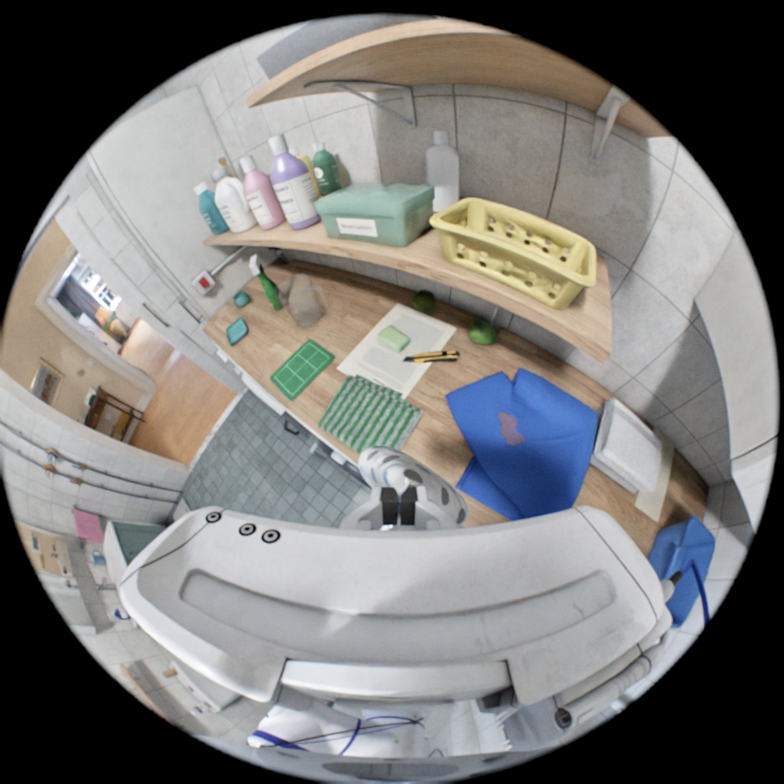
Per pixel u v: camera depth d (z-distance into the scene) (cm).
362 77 8.5
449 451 49.6
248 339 74.3
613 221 18.7
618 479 36.7
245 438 158.5
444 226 20.6
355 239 31.3
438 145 21.4
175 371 210.9
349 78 8.3
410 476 14.3
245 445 156.1
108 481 75.7
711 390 16.5
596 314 20.3
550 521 7.2
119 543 51.9
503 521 41.4
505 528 7.5
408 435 52.0
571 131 9.5
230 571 5.2
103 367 125.4
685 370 22.9
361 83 10.3
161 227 42.2
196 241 59.6
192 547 5.6
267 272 94.1
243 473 146.8
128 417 166.5
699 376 19.2
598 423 42.7
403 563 6.4
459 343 60.9
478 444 48.1
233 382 166.4
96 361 113.9
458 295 62.7
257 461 149.5
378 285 75.5
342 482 137.0
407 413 53.7
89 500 57.1
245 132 30.3
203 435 165.6
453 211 22.9
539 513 38.6
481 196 32.9
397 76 8.9
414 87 13.8
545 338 54.0
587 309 20.8
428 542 7.3
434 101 16.2
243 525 7.5
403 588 5.4
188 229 53.0
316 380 62.0
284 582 5.3
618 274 25.9
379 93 16.7
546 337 53.4
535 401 47.4
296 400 60.3
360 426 53.1
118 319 293.0
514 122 14.2
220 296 85.4
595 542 5.3
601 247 24.8
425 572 5.9
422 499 11.4
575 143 11.2
